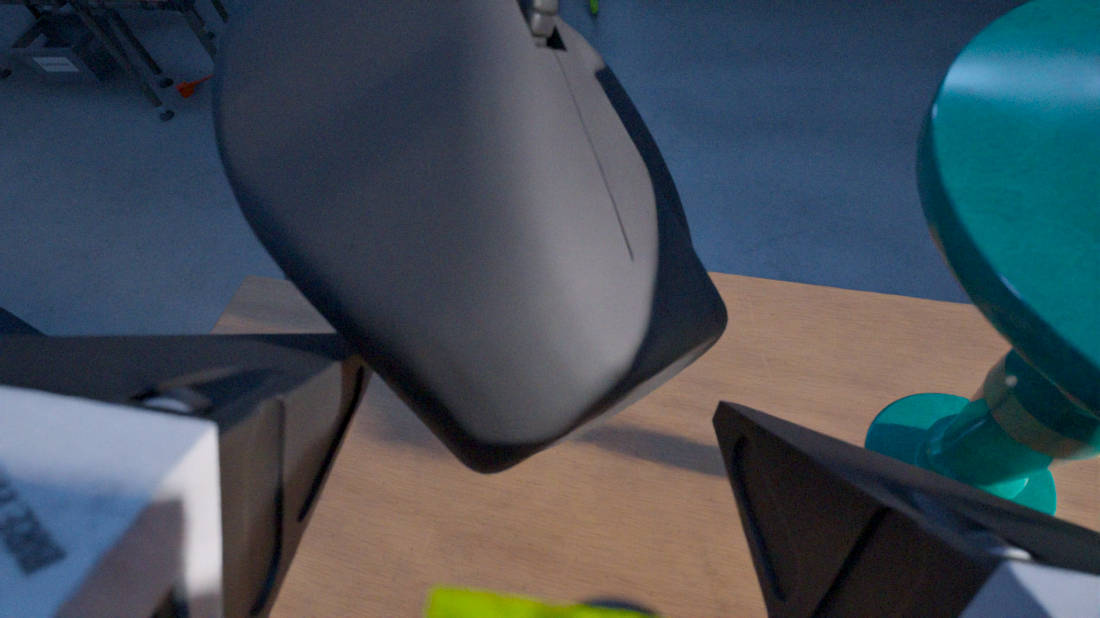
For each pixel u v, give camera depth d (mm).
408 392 82
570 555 212
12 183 1880
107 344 68
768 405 232
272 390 63
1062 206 79
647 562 207
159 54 2189
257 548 65
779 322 251
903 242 1270
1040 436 126
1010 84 93
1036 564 56
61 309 1539
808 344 243
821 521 77
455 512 227
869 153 1420
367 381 106
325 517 234
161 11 2376
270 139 80
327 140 78
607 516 218
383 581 217
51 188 1834
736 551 205
